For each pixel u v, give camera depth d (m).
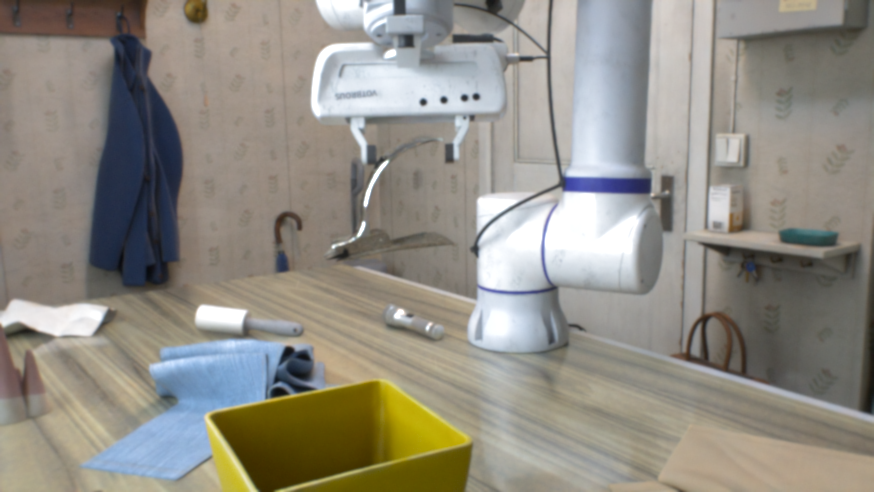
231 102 2.974
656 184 2.168
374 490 0.606
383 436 0.801
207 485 0.933
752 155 1.915
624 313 2.338
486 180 2.765
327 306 1.818
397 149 0.776
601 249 1.314
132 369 1.382
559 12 2.414
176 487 0.929
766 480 0.909
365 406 0.798
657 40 2.114
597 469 0.952
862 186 1.706
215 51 2.913
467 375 1.310
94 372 1.370
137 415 1.162
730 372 1.797
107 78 2.706
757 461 0.959
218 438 0.667
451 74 0.785
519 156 2.645
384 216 3.398
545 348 1.430
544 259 1.377
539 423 1.098
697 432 1.049
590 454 0.994
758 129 1.894
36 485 0.943
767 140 1.878
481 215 1.447
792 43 1.799
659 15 2.099
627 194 1.308
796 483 0.900
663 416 1.114
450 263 3.028
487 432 1.071
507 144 2.669
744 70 1.906
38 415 1.167
